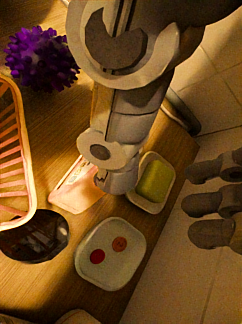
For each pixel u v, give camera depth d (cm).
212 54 34.5
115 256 27.6
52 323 21.7
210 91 40.4
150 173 31.5
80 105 29.2
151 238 32.8
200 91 41.3
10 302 19.8
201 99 42.7
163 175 32.6
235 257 24.6
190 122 44.8
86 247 25.3
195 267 26.6
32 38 18.8
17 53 19.4
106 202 28.9
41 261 17.3
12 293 20.1
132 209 31.5
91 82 31.1
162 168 32.7
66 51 20.0
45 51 19.5
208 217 31.5
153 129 38.0
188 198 10.8
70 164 26.6
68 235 18.8
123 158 6.4
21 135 15.7
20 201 22.1
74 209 23.1
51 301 22.1
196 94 42.2
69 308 23.1
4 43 24.1
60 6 30.1
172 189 38.2
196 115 46.7
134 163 7.4
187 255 28.7
